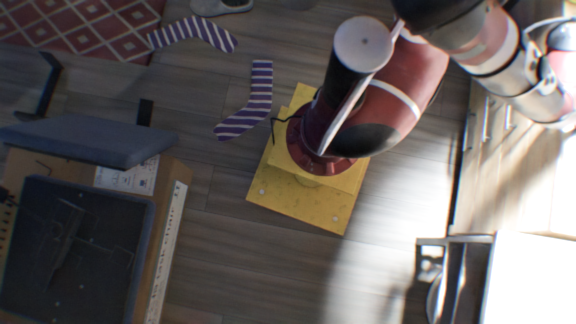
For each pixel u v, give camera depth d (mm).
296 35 1893
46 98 1810
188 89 1853
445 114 1835
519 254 955
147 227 1378
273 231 1755
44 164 1463
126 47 1880
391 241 1747
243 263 1734
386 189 1782
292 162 1186
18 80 1864
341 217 1751
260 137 1818
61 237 1327
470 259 1206
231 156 1805
